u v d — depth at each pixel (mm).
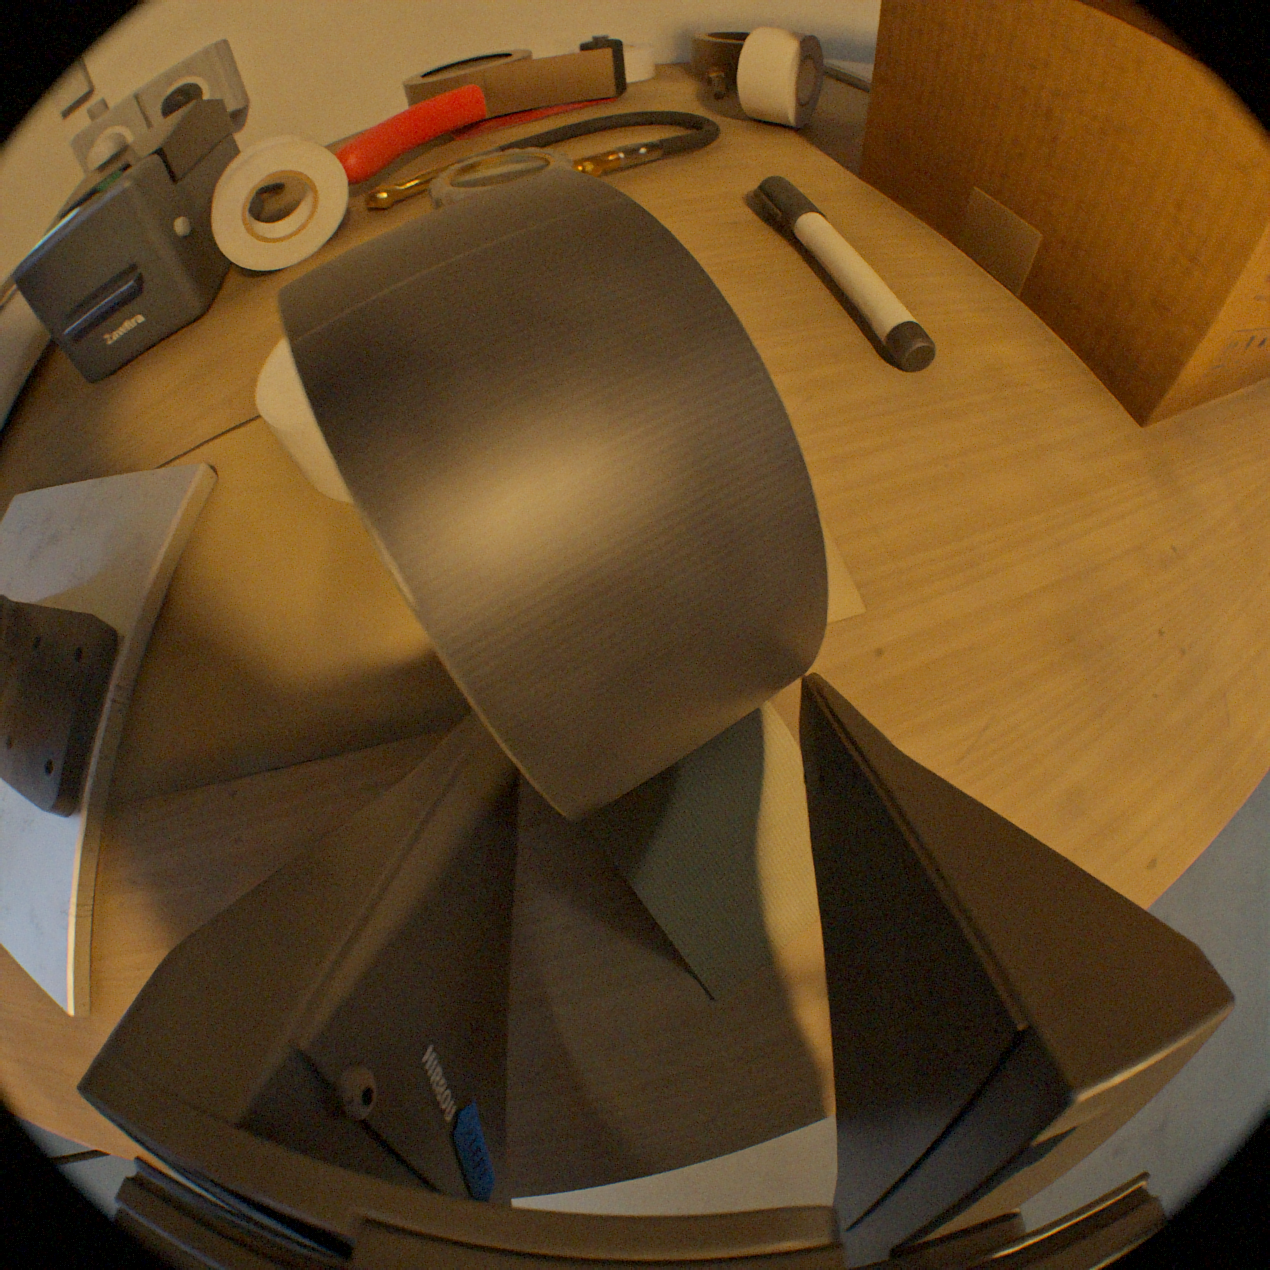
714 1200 654
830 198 248
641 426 55
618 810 110
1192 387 157
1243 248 84
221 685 147
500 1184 60
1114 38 71
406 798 65
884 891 58
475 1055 63
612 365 53
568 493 54
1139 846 113
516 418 51
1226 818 110
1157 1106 561
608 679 62
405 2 284
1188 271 114
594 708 63
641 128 306
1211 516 156
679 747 80
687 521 58
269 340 222
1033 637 141
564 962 116
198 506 174
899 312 177
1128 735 126
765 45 240
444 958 60
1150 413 166
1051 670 136
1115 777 122
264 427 193
